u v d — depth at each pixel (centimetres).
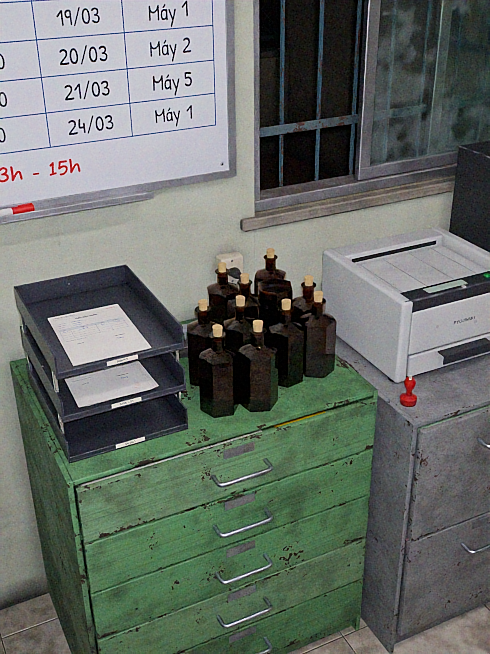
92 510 155.4
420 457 177.1
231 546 176.9
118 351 155.7
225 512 171.6
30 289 173.2
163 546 167.7
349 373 185.0
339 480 183.5
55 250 184.8
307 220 212.6
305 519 184.0
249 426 167.2
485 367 194.4
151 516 162.8
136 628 174.5
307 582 193.9
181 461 160.1
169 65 176.4
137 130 179.4
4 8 157.1
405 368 186.1
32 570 221.2
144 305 173.3
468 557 202.1
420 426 175.1
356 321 196.6
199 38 176.9
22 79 164.1
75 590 174.3
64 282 176.1
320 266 221.1
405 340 182.2
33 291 173.7
